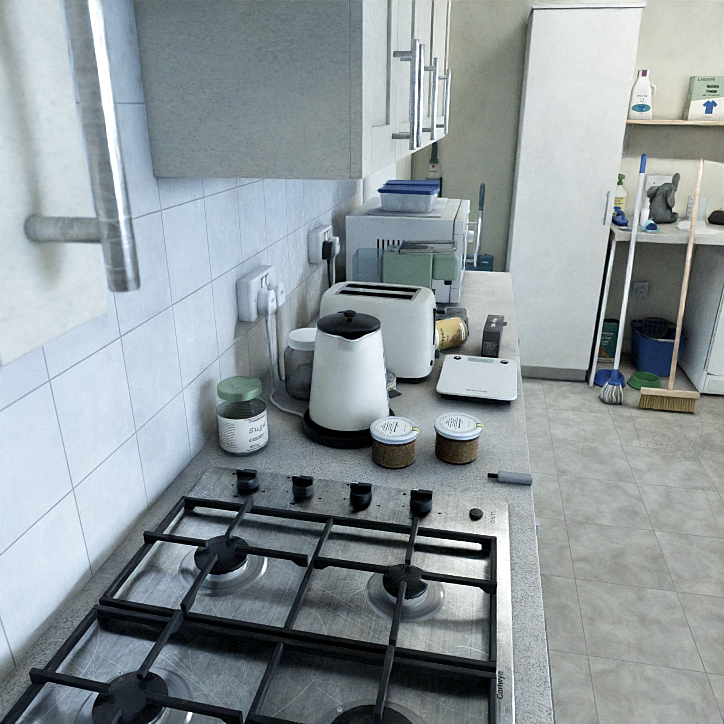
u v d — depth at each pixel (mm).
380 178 3261
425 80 1528
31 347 235
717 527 2334
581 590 2031
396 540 875
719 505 2465
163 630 676
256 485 988
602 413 3223
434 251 1588
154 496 964
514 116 3603
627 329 3942
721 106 3232
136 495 911
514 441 1148
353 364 1079
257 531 894
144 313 894
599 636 1850
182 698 634
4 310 220
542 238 3281
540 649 703
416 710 624
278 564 829
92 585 798
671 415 3200
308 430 1154
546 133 3081
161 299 939
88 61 196
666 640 1833
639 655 1783
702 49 3280
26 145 223
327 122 808
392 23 960
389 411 1220
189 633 718
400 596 725
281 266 1489
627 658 1774
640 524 2355
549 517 2399
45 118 232
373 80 883
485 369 1396
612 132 3017
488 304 1956
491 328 1502
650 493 2546
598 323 3421
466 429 1058
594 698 1652
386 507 948
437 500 965
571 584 2057
